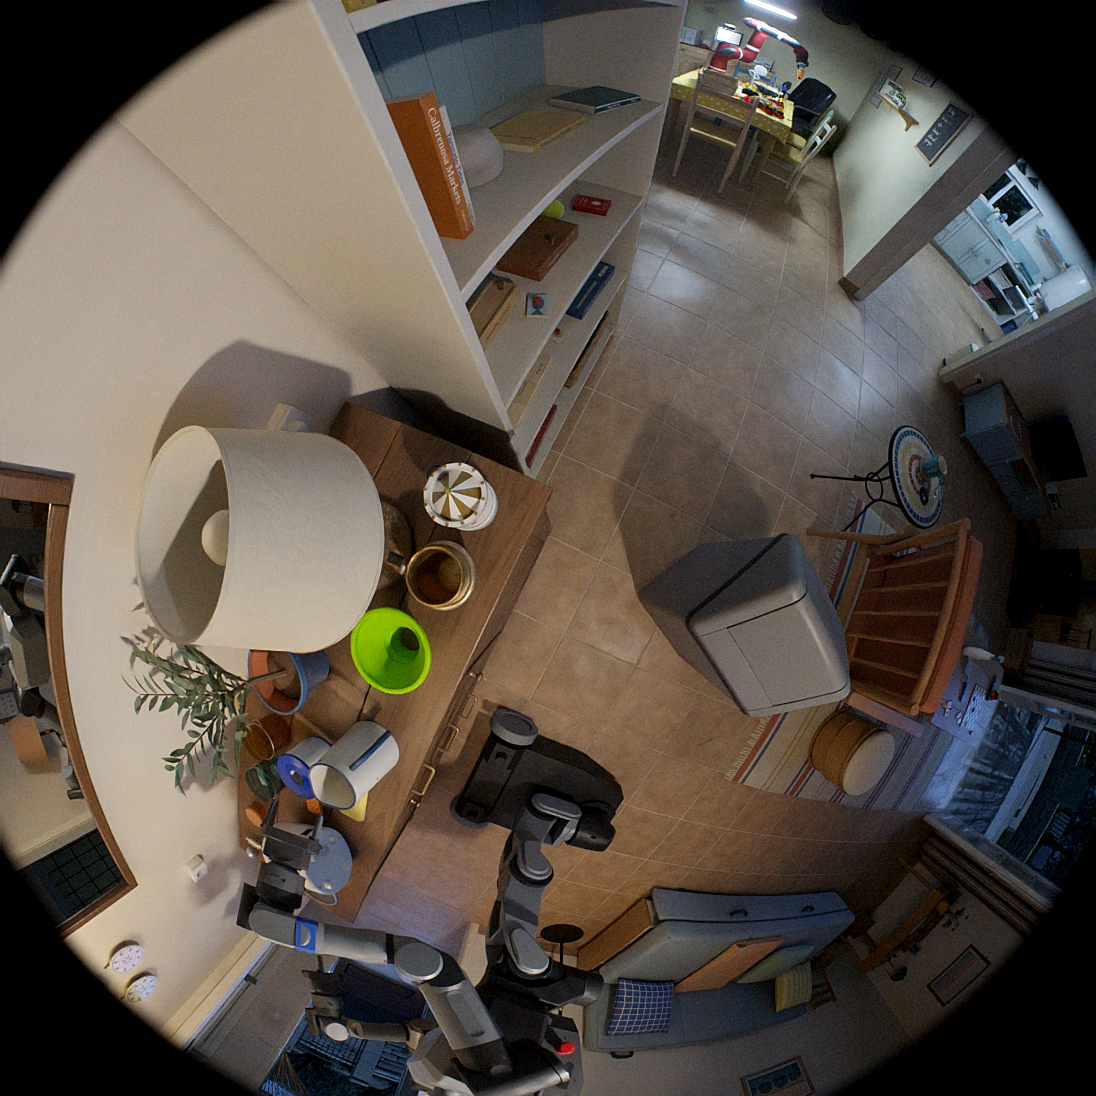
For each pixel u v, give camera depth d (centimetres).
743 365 142.6
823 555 140.3
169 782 36.7
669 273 144.3
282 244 22.9
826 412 140.5
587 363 136.5
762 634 66.8
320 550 29.0
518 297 65.0
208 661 33.6
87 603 19.9
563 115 30.3
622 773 143.1
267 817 41.2
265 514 23.0
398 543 58.1
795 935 94.0
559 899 143.2
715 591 82.3
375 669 52.4
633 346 144.7
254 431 26.2
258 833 61.9
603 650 144.1
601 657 144.1
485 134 23.3
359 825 60.4
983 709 90.0
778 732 139.7
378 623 53.2
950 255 117.0
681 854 141.0
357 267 26.9
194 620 26.8
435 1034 19.7
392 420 60.7
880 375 138.5
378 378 68.9
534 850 86.8
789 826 138.3
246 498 21.3
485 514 55.7
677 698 142.6
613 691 143.7
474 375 48.7
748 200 142.2
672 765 142.2
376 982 147.3
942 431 135.5
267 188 13.2
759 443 142.1
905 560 85.1
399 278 27.8
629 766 143.0
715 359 143.2
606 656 144.0
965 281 127.5
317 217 18.4
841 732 122.5
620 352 145.0
